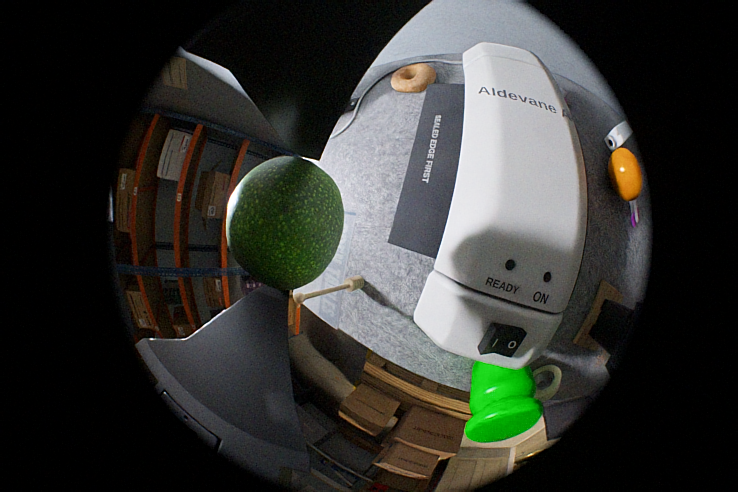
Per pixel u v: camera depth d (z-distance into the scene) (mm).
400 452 310
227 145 885
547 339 51
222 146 849
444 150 145
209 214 716
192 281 791
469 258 91
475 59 82
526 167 68
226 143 862
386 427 989
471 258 89
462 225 101
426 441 379
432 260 178
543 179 61
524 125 64
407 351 181
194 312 704
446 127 143
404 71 184
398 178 207
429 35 130
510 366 57
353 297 232
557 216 56
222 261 806
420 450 316
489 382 77
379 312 208
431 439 392
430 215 151
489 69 70
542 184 62
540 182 62
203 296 907
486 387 74
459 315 85
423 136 157
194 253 822
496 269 78
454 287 95
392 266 203
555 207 57
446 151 144
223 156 902
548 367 64
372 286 216
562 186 52
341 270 245
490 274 79
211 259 1016
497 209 79
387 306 202
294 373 2009
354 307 230
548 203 60
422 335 174
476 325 78
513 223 74
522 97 59
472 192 97
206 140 659
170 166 288
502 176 77
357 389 967
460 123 135
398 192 206
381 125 228
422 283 182
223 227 783
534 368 82
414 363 173
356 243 235
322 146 52
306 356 1736
